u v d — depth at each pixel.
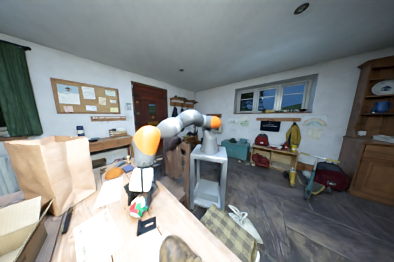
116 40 1.138
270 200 1.249
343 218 0.996
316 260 0.705
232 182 1.606
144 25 0.953
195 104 3.723
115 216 0.405
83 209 0.433
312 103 1.781
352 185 1.284
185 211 0.430
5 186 1.029
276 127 2.075
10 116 1.030
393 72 1.202
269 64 1.692
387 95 1.172
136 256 0.286
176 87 2.957
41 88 1.213
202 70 1.920
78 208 0.438
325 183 1.417
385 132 1.281
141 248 0.305
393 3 0.727
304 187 1.463
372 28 0.955
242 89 2.710
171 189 0.913
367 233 0.853
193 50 1.331
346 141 1.466
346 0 0.725
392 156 1.072
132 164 0.856
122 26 0.959
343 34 1.041
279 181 1.614
